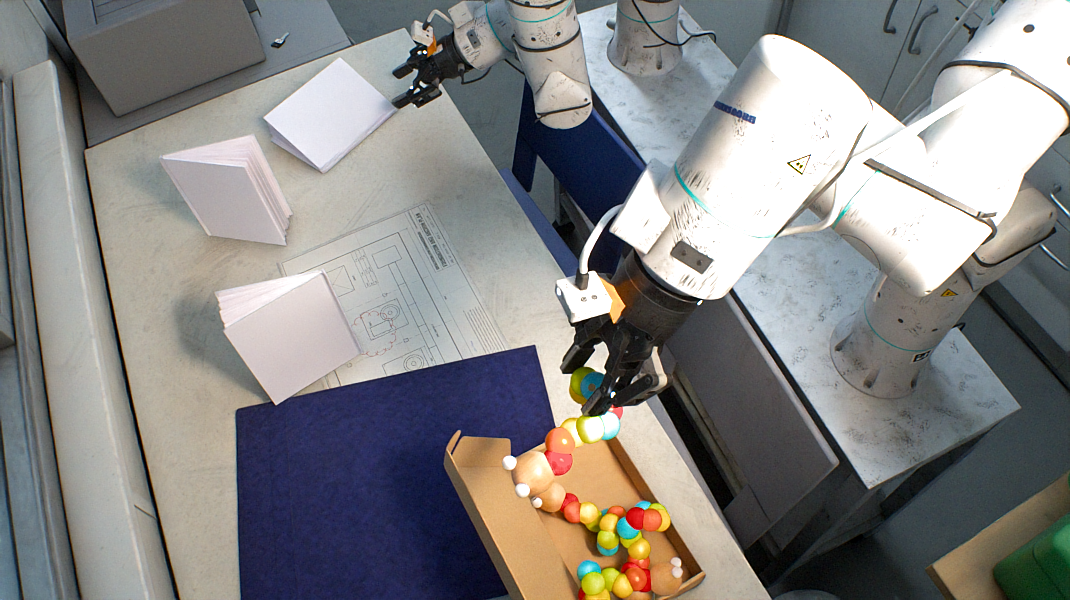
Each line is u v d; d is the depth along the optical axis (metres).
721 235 0.562
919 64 1.870
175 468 1.136
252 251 1.354
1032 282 1.813
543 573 0.923
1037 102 0.531
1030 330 1.960
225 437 1.161
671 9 1.434
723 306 1.209
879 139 0.568
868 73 2.056
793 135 0.507
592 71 1.553
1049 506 0.664
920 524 1.746
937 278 0.558
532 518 0.995
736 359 1.209
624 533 0.967
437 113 1.517
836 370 1.162
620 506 1.015
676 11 1.455
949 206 0.546
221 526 1.084
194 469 1.134
